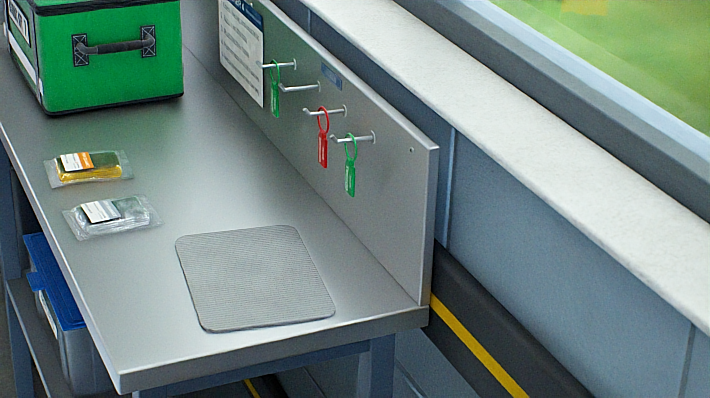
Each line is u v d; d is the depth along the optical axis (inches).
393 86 64.28
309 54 69.60
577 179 52.01
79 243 66.31
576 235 50.68
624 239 47.58
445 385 64.57
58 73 78.86
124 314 60.38
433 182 58.70
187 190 72.01
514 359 55.05
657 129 53.00
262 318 60.11
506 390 56.22
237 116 81.41
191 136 78.51
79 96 80.16
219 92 84.85
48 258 93.15
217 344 58.33
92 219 66.95
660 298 46.10
